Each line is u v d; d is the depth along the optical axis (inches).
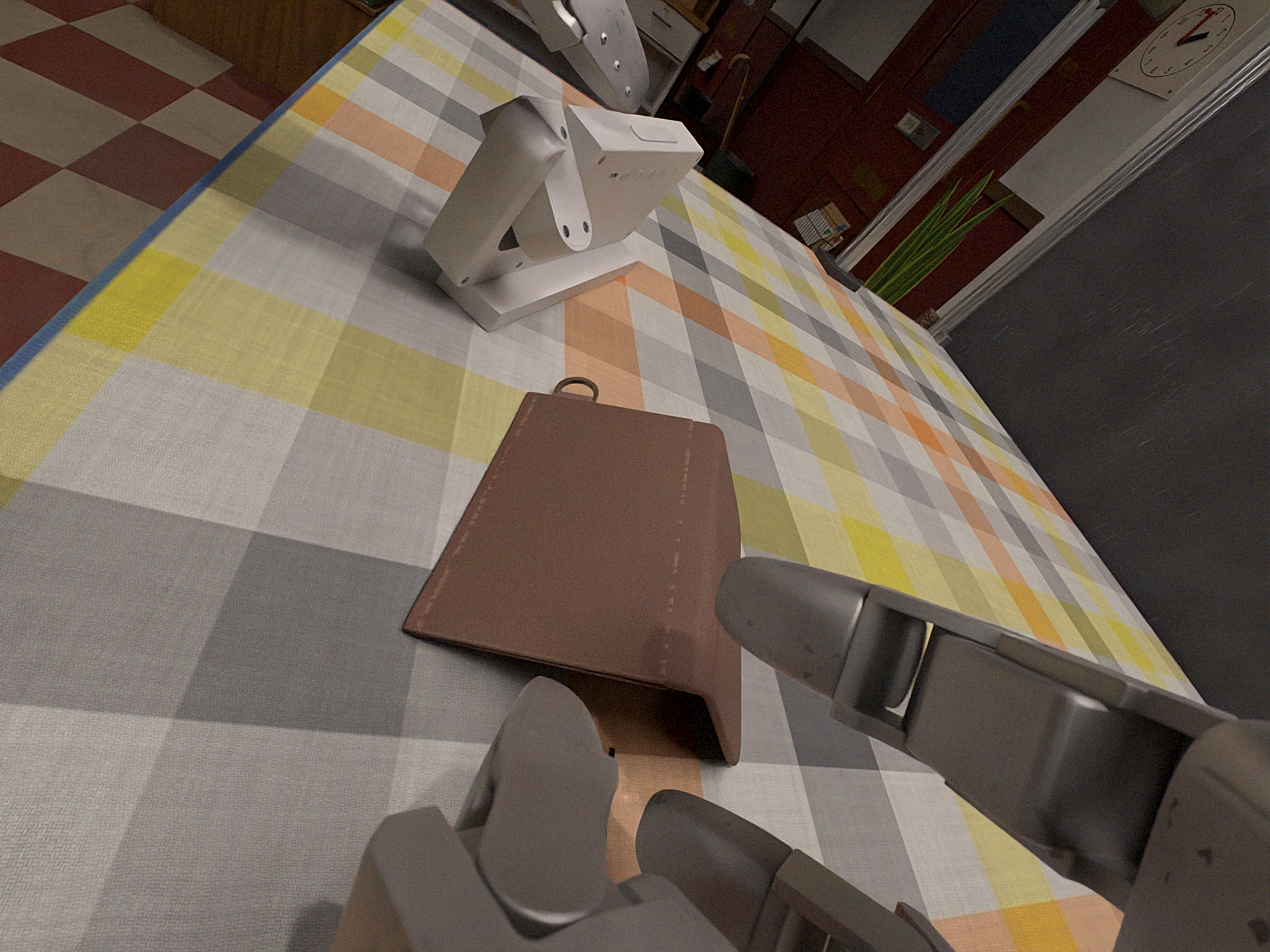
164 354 6.30
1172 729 2.72
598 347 11.69
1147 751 2.69
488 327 9.83
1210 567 21.75
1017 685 2.88
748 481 11.73
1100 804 2.64
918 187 26.47
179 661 4.70
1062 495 27.05
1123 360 26.50
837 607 4.00
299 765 4.72
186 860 4.01
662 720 7.00
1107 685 2.67
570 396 9.48
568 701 3.17
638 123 10.46
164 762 4.26
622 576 6.59
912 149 76.48
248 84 65.64
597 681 6.83
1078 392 27.82
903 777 8.80
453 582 6.31
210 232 7.77
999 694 2.95
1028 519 21.93
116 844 3.86
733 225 24.36
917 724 3.37
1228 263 23.96
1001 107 24.09
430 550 6.66
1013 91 23.48
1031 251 31.10
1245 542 21.09
